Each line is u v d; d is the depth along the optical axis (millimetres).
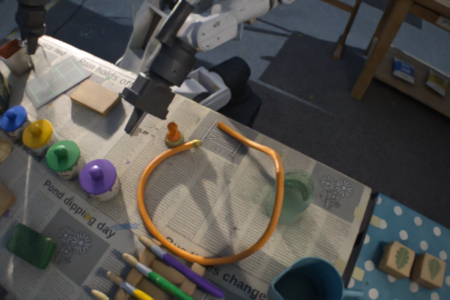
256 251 521
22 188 609
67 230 569
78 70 810
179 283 527
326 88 1804
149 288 518
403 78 1619
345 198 640
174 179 646
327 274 457
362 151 1567
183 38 573
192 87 1259
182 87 1208
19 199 595
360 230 1328
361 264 562
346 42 2087
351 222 610
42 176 629
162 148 686
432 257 531
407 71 1624
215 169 664
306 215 616
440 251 575
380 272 552
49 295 495
